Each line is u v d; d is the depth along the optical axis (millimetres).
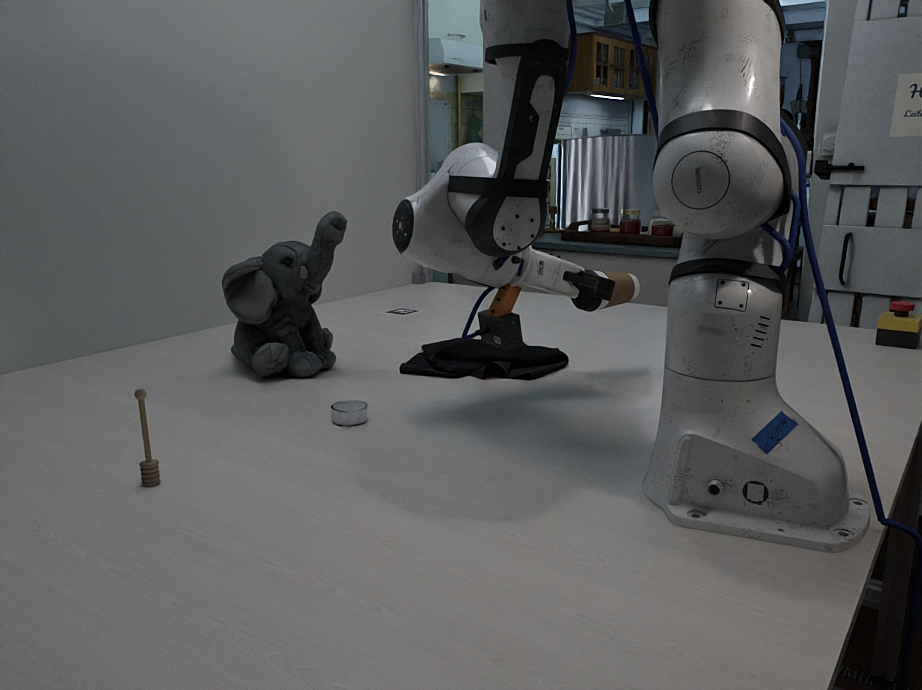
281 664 556
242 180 1659
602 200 2812
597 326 1632
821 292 740
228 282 1257
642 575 670
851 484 850
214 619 610
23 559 703
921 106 1805
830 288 1909
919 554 732
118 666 555
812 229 2366
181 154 1530
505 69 875
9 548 723
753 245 768
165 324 1549
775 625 598
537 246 2474
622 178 2789
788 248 729
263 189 1709
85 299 1406
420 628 597
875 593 1635
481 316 1145
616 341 1501
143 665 556
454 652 568
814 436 761
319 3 1773
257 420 1067
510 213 919
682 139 661
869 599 1647
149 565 691
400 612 618
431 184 1008
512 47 859
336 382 1243
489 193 912
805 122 7438
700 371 756
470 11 4683
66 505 811
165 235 1524
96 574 677
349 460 926
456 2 4567
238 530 755
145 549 719
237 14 1595
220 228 1629
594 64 6029
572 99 6417
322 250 1216
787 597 635
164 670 550
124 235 1452
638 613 615
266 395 1178
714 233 674
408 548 718
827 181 2315
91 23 1350
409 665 554
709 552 708
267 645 577
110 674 546
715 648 571
